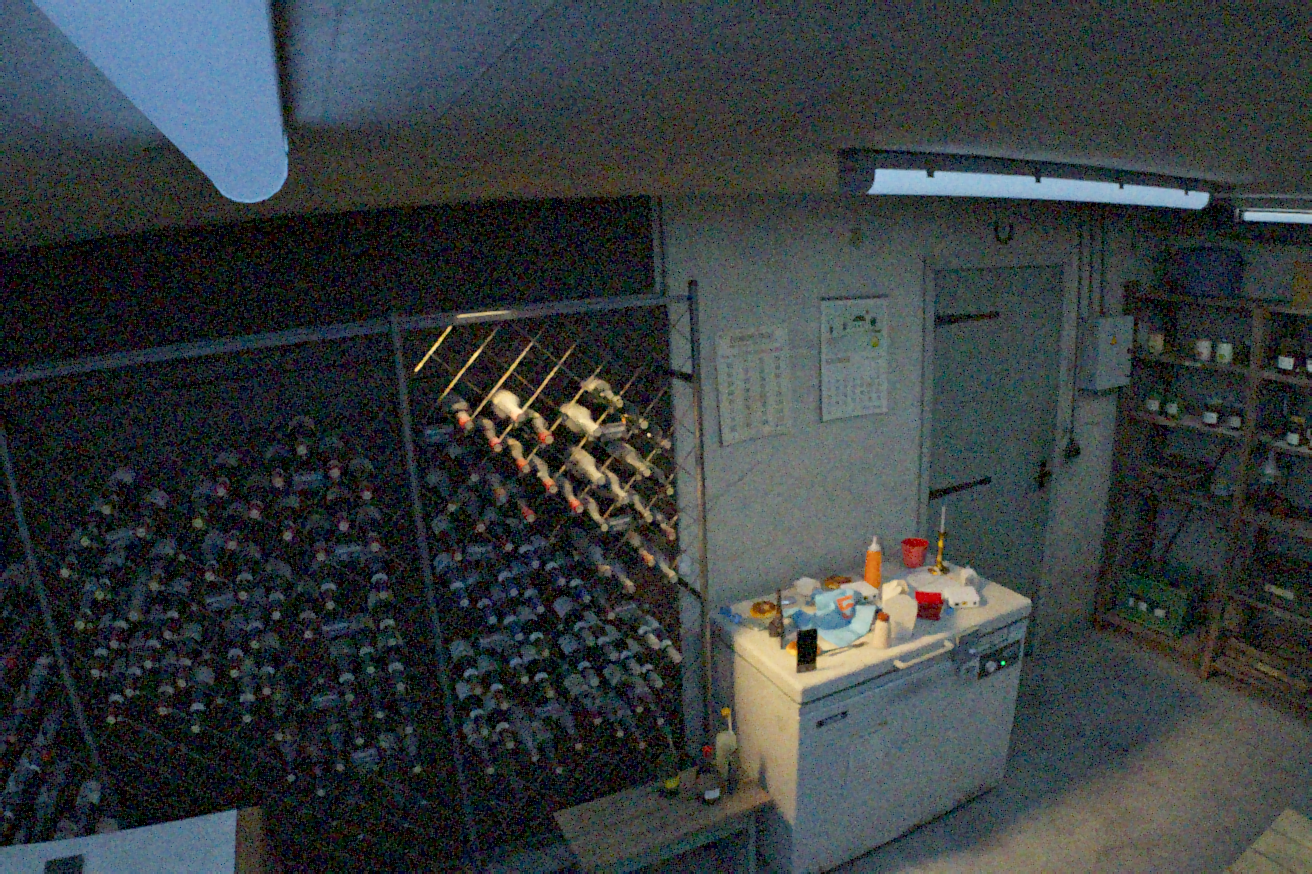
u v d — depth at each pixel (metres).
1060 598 3.823
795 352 2.801
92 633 1.964
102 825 1.949
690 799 2.358
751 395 2.754
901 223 2.886
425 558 2.069
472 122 0.841
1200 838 2.365
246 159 0.469
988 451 3.338
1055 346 3.402
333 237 2.092
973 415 3.251
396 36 0.472
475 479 2.043
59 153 0.667
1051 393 3.452
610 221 2.415
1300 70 0.503
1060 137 1.091
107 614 1.946
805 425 2.885
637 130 0.995
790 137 1.126
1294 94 0.602
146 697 2.060
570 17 0.467
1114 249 3.471
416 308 2.228
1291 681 2.894
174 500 1.975
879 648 2.397
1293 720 2.882
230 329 2.026
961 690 2.570
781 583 2.991
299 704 2.025
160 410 1.944
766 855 2.577
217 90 0.282
